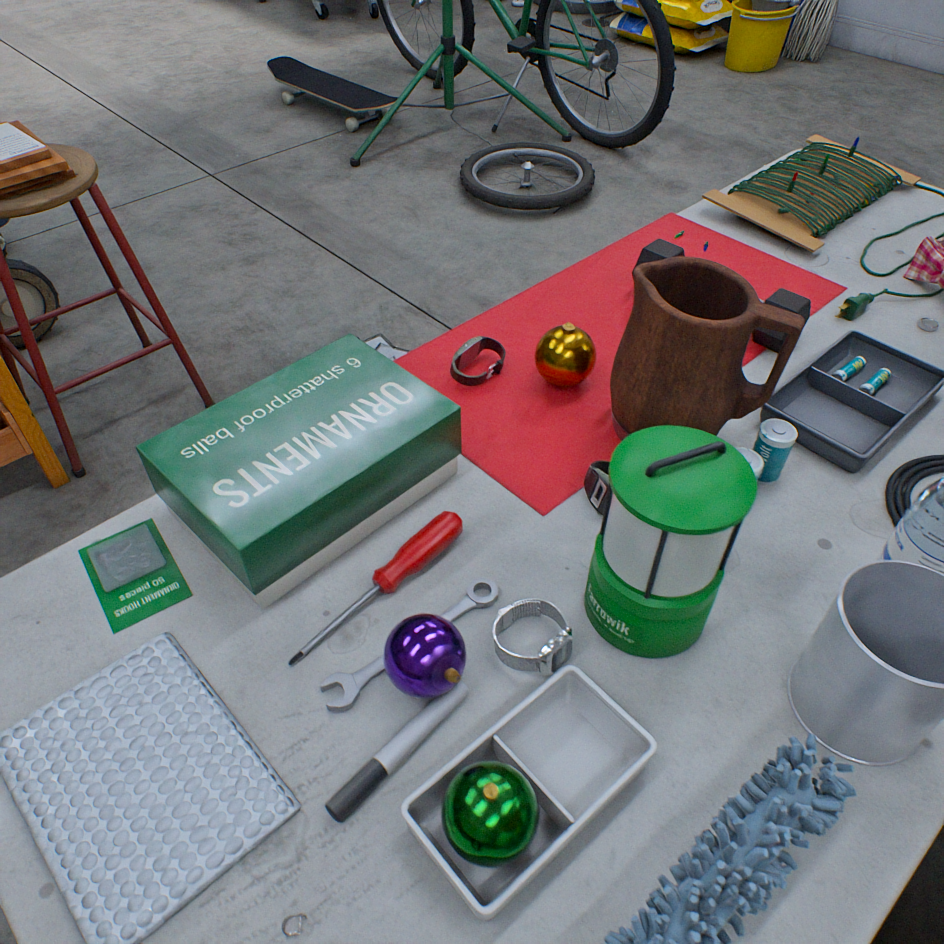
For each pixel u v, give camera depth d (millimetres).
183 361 1850
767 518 734
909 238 1110
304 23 4258
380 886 508
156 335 2196
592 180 2754
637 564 559
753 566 694
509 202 2645
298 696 604
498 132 3207
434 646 563
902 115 3338
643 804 545
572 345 819
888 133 3202
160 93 3516
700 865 473
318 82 3326
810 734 531
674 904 459
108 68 3749
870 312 978
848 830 533
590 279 1030
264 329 2217
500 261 2482
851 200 1135
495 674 617
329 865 517
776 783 523
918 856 522
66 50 3936
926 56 3711
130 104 3423
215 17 4336
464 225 2649
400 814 540
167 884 501
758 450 744
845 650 517
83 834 523
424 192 2823
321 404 714
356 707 597
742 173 2936
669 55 2634
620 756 566
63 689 608
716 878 460
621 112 3361
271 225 2648
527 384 874
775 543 713
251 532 606
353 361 760
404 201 2773
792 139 3159
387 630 646
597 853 522
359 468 656
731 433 818
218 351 2143
